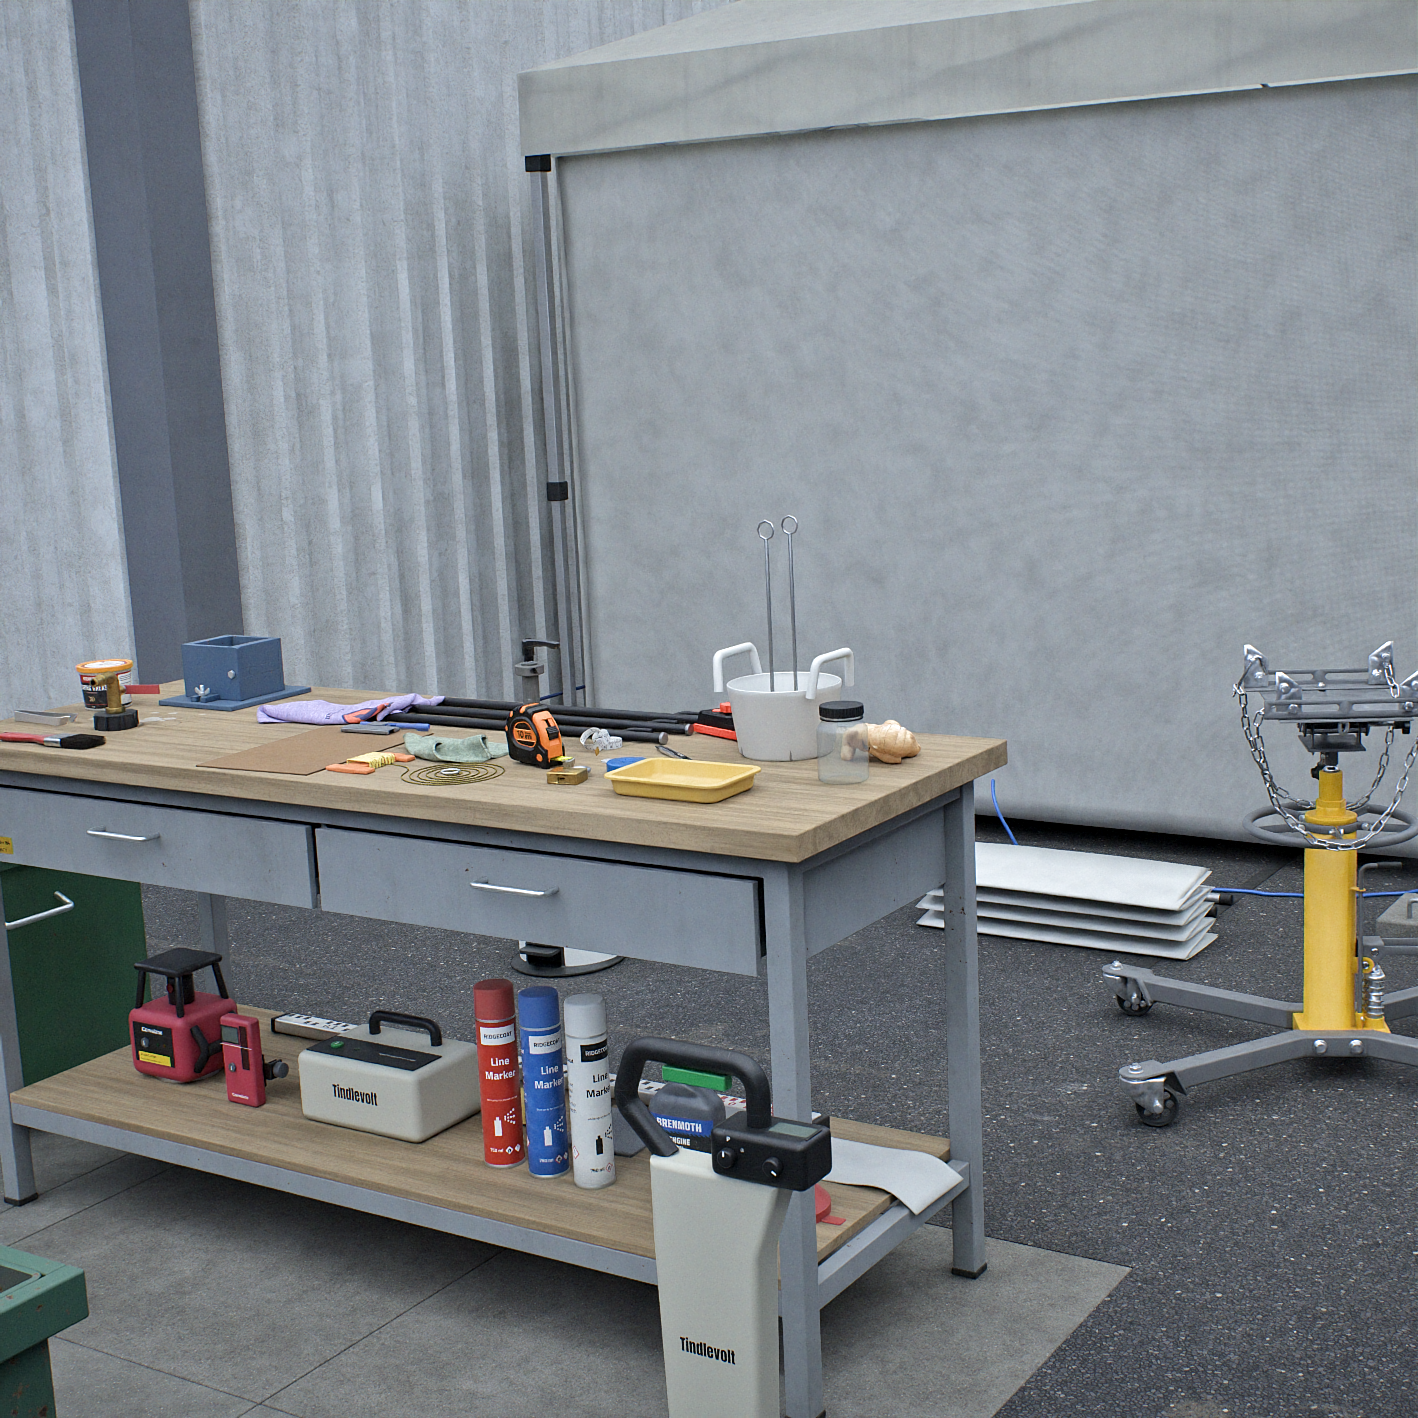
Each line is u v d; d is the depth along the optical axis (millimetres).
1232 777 5750
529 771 3216
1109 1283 3376
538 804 2994
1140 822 5921
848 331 6136
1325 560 5503
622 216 6472
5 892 4119
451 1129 3566
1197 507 5665
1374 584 5446
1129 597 5817
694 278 6383
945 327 5968
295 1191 3469
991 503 5990
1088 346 5748
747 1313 2493
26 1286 1583
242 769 3319
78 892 4272
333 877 3270
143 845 3493
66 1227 3771
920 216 5947
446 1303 3411
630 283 6503
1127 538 5789
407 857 3178
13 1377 1583
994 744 3258
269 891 3352
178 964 3828
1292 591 5566
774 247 6217
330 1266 3565
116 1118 3687
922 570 6148
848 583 6290
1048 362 5819
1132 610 5819
